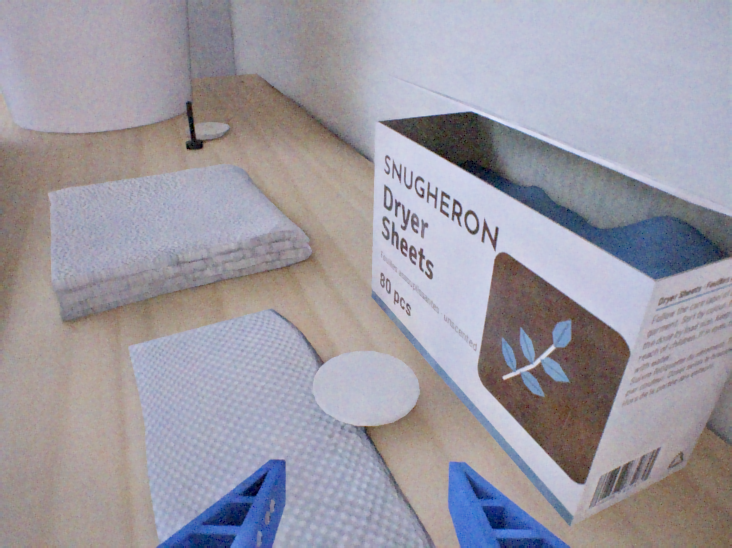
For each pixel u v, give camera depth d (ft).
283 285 1.078
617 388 0.517
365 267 1.144
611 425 0.545
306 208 1.401
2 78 1.892
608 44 0.849
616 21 0.827
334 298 1.041
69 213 1.173
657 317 0.481
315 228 1.301
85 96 1.872
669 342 0.515
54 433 0.738
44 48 1.765
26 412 0.770
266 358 0.875
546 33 0.969
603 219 0.742
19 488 0.660
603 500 0.632
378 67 1.634
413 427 0.761
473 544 0.348
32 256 1.164
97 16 1.756
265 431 0.741
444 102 1.331
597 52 0.873
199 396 0.796
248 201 1.250
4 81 1.893
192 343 0.903
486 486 0.405
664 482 0.683
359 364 0.827
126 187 1.304
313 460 0.701
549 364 0.603
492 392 0.722
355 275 1.116
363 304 1.025
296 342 0.915
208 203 1.256
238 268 1.091
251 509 0.362
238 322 0.959
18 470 0.683
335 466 0.694
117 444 0.724
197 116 2.164
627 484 0.641
